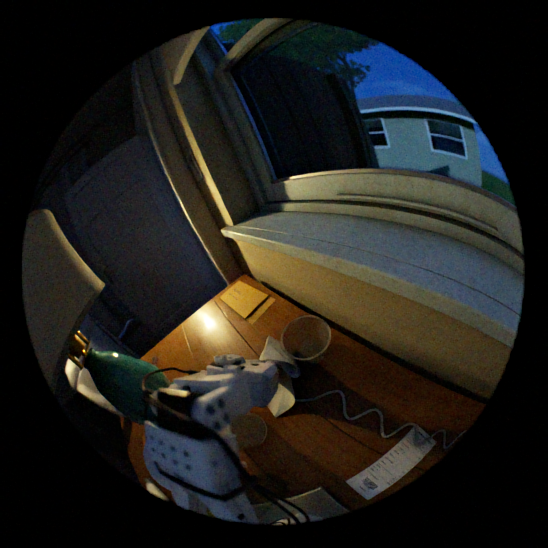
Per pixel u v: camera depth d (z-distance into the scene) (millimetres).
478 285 60
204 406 53
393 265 141
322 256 204
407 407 120
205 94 237
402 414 116
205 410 51
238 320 422
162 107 262
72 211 473
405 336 188
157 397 56
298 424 178
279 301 428
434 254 122
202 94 232
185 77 157
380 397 162
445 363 118
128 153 701
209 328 431
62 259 64
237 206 455
